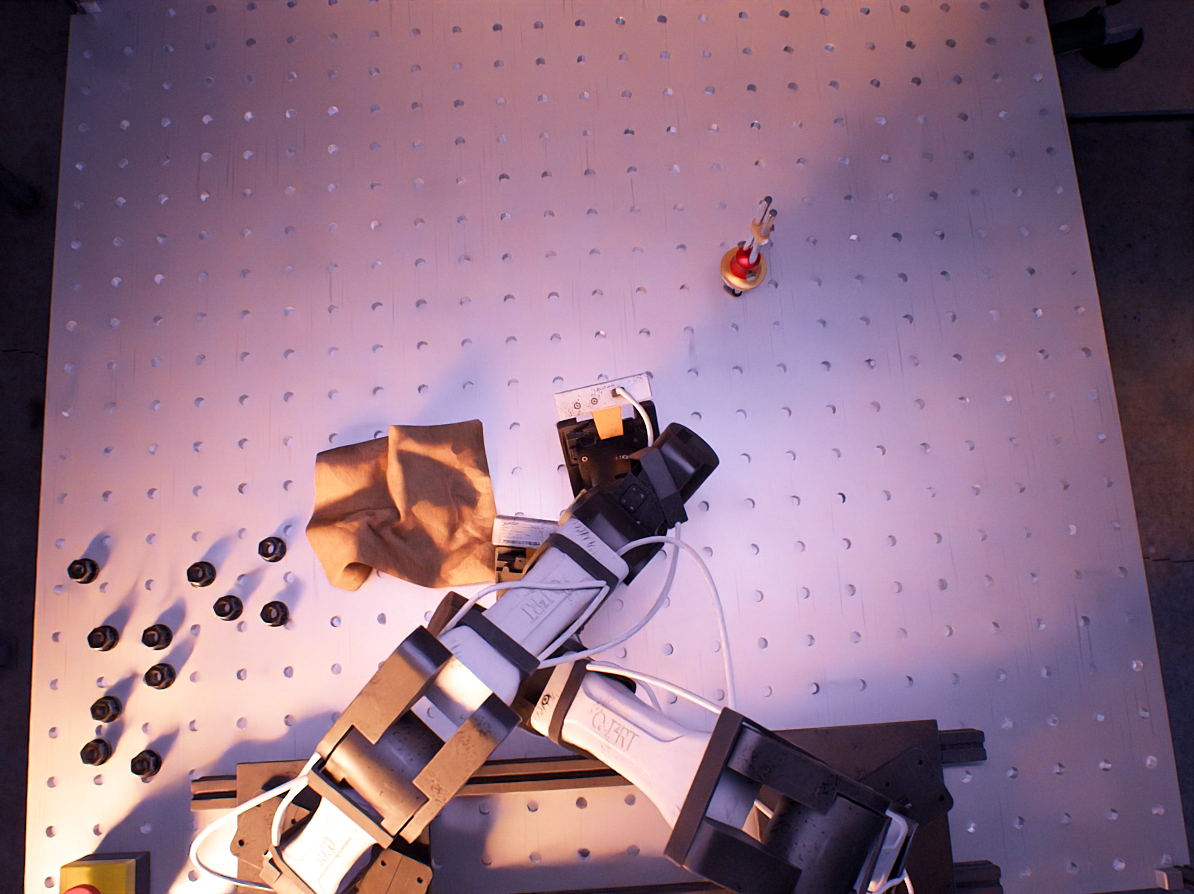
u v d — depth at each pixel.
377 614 0.979
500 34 1.109
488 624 0.608
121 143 1.081
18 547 1.774
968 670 0.970
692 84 1.097
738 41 1.109
